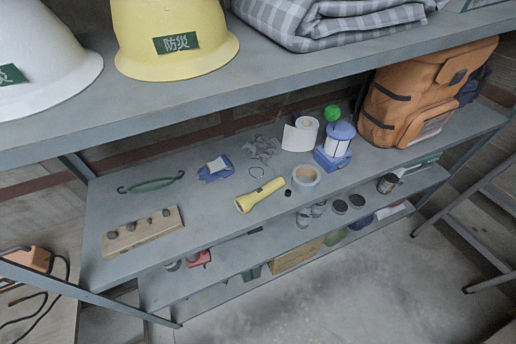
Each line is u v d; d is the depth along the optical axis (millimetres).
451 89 765
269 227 1148
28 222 939
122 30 367
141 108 335
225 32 431
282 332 1266
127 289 1351
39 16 340
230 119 976
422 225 1517
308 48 429
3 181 780
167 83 381
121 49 416
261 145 911
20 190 825
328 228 1130
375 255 1518
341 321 1288
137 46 369
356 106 943
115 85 385
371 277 1430
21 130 313
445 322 1267
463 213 1404
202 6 364
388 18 454
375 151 913
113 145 846
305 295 1381
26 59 321
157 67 382
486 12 535
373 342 1222
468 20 507
